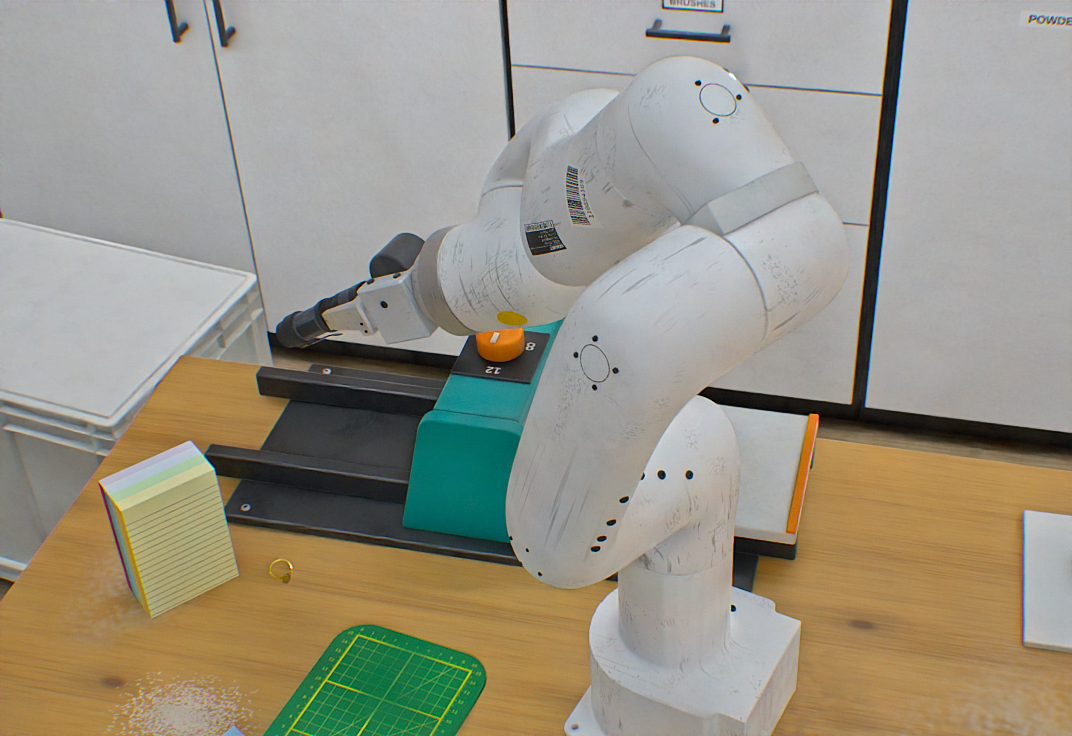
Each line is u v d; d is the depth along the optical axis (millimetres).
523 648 1232
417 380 1490
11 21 2668
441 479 1284
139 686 1217
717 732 1091
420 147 2617
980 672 1197
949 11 2252
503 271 1031
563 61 2453
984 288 2515
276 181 2735
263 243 2827
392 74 2544
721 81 857
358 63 2548
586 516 890
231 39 2580
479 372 1288
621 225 914
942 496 1352
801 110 2403
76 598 1294
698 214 833
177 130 2721
